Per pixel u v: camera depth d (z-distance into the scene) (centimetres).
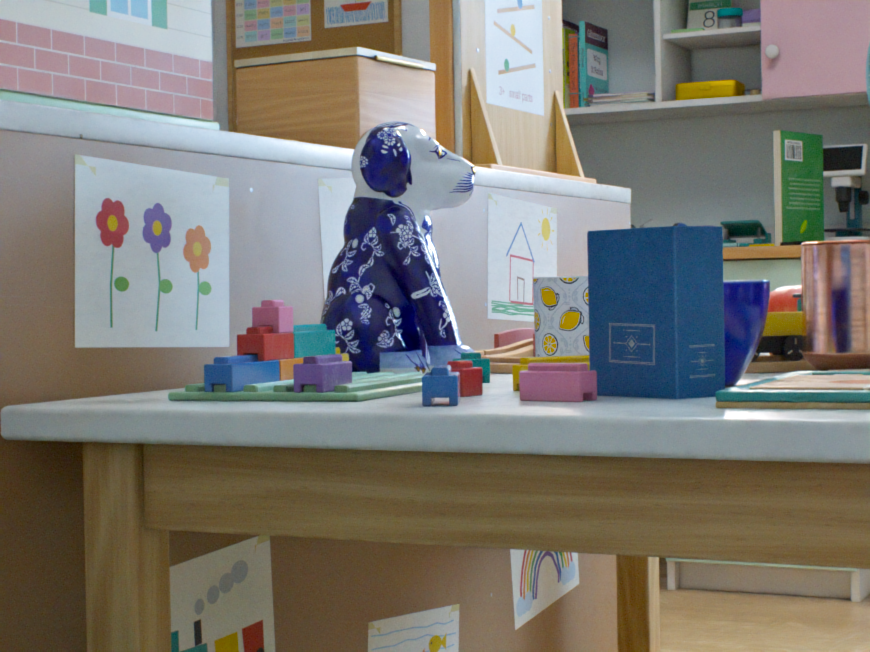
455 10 207.4
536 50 228.9
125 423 111.4
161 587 119.2
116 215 130.9
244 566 146.7
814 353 133.6
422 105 194.8
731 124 407.8
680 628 318.0
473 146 209.3
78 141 126.8
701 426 93.6
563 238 214.5
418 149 143.8
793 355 143.1
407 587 174.5
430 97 196.4
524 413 99.6
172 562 137.1
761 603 341.6
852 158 378.5
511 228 199.6
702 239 110.8
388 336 140.3
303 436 105.2
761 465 97.4
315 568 157.7
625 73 419.8
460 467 106.1
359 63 183.2
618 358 113.3
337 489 110.2
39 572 122.2
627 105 395.4
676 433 94.2
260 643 148.8
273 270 151.6
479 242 191.5
